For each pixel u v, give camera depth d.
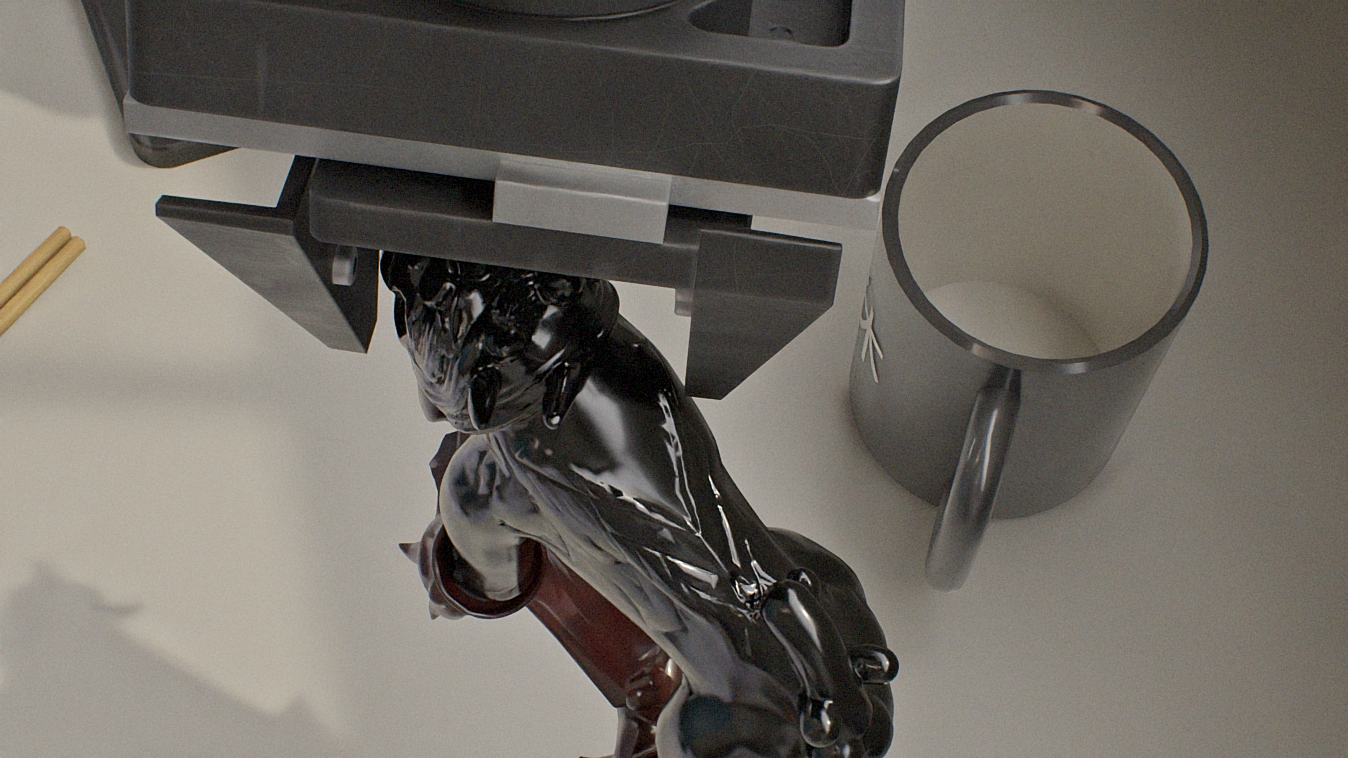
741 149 0.339
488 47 0.333
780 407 0.720
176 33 0.336
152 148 0.735
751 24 0.365
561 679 0.682
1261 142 0.764
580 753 0.674
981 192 0.690
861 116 0.334
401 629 0.687
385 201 0.346
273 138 0.345
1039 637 0.694
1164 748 0.682
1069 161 0.673
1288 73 0.775
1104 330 0.717
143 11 0.334
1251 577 0.704
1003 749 0.680
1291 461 0.720
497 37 0.332
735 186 0.343
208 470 0.704
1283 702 0.689
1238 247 0.748
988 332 0.726
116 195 0.739
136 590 0.688
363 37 0.334
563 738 0.676
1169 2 0.784
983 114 0.654
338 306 0.406
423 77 0.337
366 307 0.439
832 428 0.718
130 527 0.696
